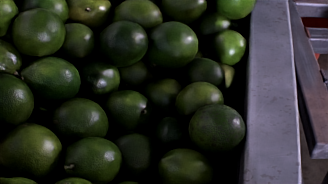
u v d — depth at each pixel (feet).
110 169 1.343
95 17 1.669
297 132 1.436
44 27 1.403
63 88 1.422
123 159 1.460
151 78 1.730
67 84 1.427
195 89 1.542
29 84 1.404
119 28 1.556
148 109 1.560
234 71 1.825
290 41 1.811
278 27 1.885
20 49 1.430
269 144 1.397
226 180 1.623
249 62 1.715
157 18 1.705
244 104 1.696
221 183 1.623
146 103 1.563
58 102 1.454
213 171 1.425
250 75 1.650
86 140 1.365
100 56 1.589
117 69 1.627
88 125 1.420
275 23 1.907
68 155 1.333
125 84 1.688
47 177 1.337
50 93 1.411
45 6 1.552
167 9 1.860
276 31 1.862
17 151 1.284
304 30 2.625
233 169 1.648
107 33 1.557
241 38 1.820
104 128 1.476
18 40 1.410
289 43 1.798
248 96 1.571
